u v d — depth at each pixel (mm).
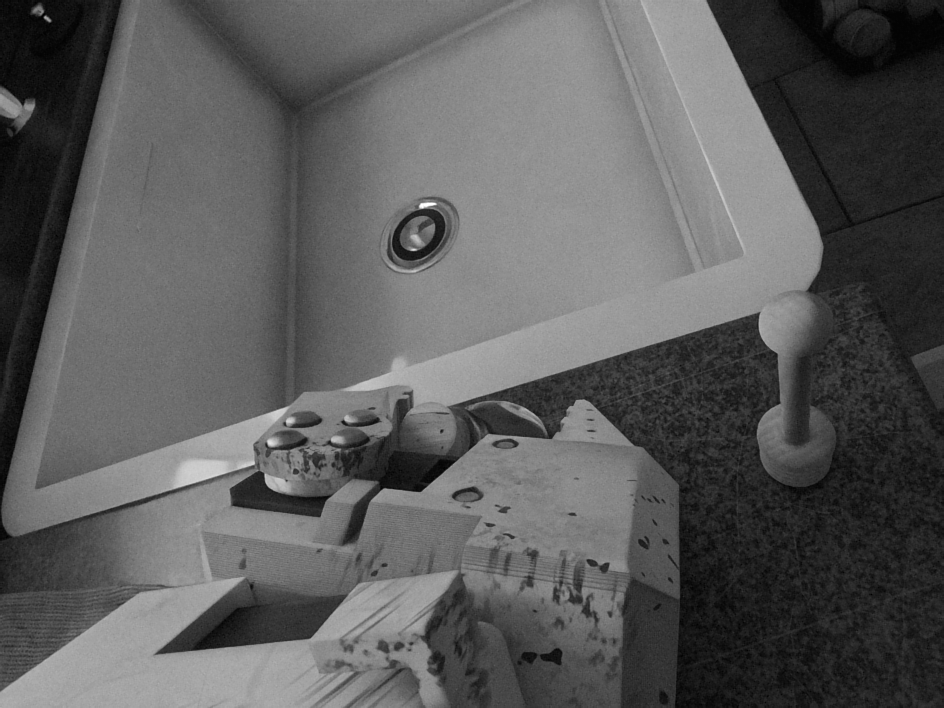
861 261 1110
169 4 642
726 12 1459
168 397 484
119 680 64
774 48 1365
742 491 204
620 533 76
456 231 615
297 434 98
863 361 205
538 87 650
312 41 727
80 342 430
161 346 494
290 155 769
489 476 93
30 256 459
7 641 307
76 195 495
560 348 266
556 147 607
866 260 1107
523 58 677
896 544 182
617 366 239
